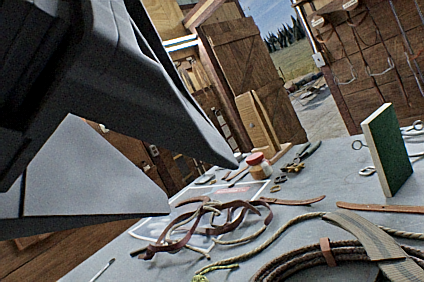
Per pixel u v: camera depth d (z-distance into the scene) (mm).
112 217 108
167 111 63
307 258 414
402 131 681
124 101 56
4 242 1646
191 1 3199
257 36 3424
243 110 1013
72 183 103
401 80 1586
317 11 1815
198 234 706
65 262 1809
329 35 1716
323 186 641
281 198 683
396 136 506
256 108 1014
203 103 2842
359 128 1955
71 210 95
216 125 2884
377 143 472
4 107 56
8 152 59
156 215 125
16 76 50
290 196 671
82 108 53
